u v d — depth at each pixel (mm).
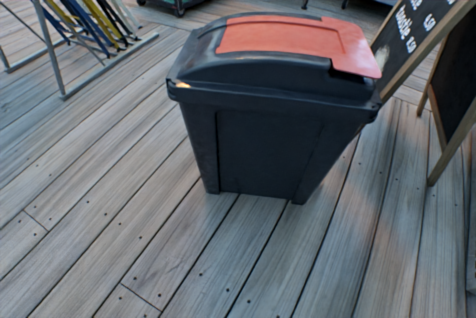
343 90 477
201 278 697
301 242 768
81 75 1267
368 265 725
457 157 994
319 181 719
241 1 1903
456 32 809
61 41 1459
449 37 861
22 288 650
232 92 491
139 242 753
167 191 865
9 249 714
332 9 1889
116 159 940
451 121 783
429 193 882
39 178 876
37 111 1095
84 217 793
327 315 641
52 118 1068
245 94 490
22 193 835
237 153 690
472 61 689
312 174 695
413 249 752
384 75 769
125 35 1508
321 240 773
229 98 502
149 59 1356
